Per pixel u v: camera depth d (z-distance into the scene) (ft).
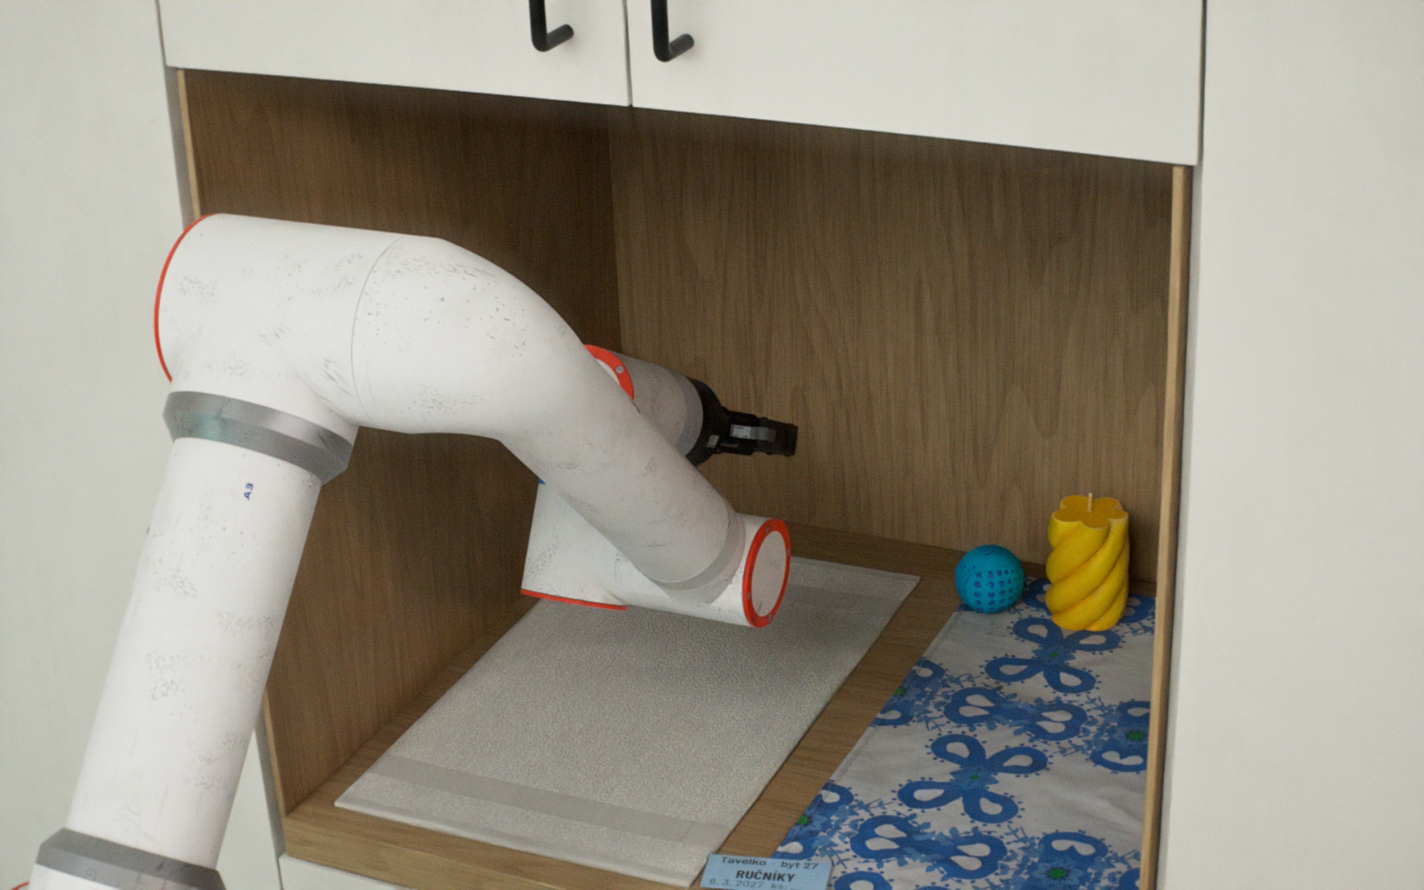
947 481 7.143
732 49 4.632
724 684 6.553
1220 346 4.449
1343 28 4.100
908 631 6.796
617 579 5.678
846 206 6.914
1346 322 4.320
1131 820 5.879
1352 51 4.110
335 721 6.213
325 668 6.133
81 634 6.106
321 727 6.154
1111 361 6.754
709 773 6.151
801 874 5.719
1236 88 4.231
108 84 5.329
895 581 7.031
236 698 4.498
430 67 4.943
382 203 6.063
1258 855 4.863
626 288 7.348
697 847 5.844
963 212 6.763
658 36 4.543
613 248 7.288
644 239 7.249
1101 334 6.733
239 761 4.532
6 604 6.189
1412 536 4.432
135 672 4.461
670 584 5.467
